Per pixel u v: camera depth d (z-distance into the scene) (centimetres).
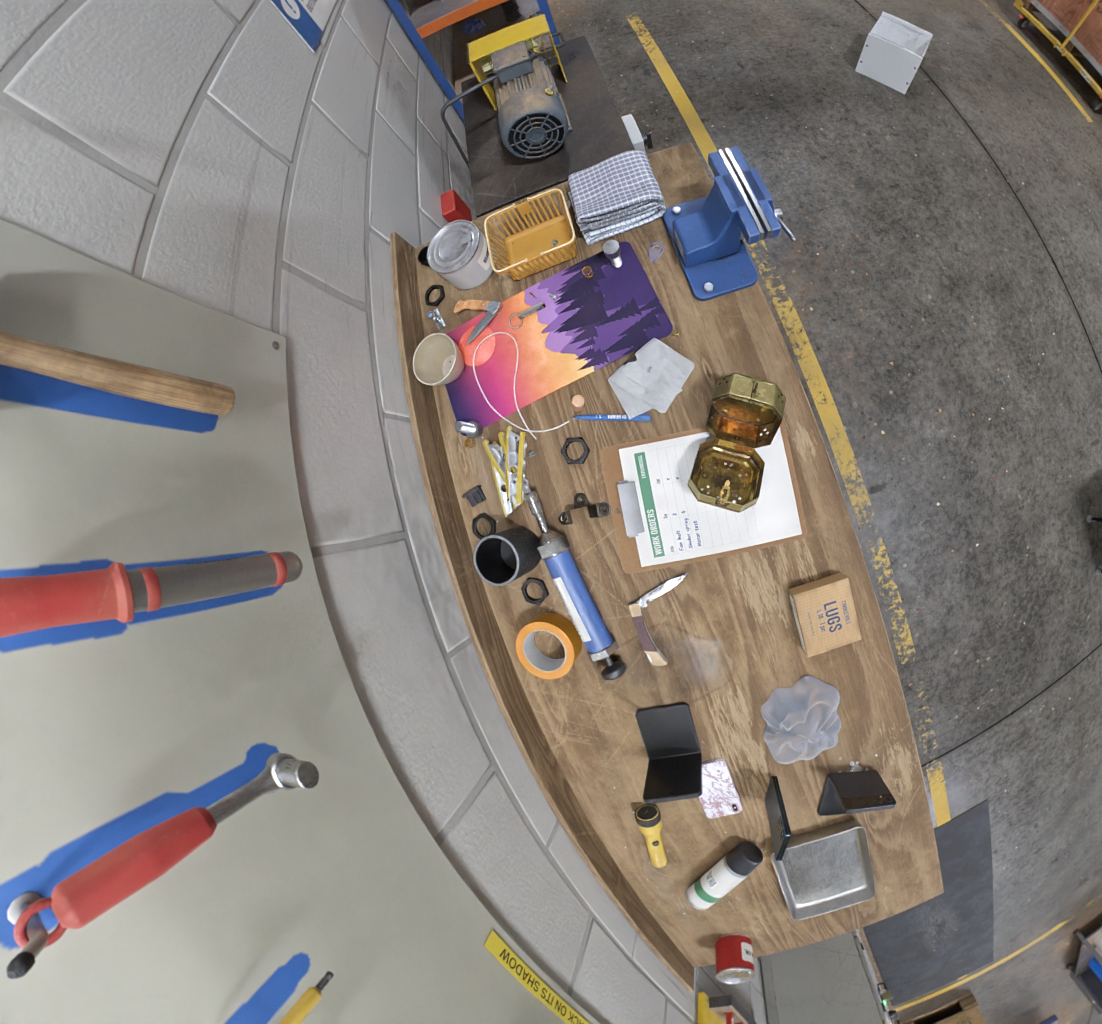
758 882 54.0
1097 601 137.7
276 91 39.0
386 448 57.6
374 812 24.6
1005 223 172.6
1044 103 189.2
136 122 15.2
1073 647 134.7
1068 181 177.2
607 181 72.9
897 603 146.1
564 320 75.2
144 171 17.9
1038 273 167.4
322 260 51.0
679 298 75.5
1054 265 167.9
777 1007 52.7
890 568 148.8
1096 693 127.6
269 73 36.5
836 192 177.4
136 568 14.2
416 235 85.7
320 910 11.3
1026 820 115.7
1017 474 151.9
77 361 10.4
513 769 51.4
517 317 75.8
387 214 73.8
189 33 18.5
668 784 52.7
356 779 25.5
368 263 64.3
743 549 67.3
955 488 152.7
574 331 74.7
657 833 54.7
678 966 43.9
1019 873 105.5
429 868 25.0
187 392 21.1
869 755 59.3
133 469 16.5
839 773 57.8
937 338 163.7
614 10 210.2
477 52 86.9
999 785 123.7
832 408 160.6
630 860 56.4
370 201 67.7
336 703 29.1
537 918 32.1
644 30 204.1
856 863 53.3
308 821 17.3
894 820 55.5
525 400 72.9
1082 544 143.7
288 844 13.9
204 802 9.9
